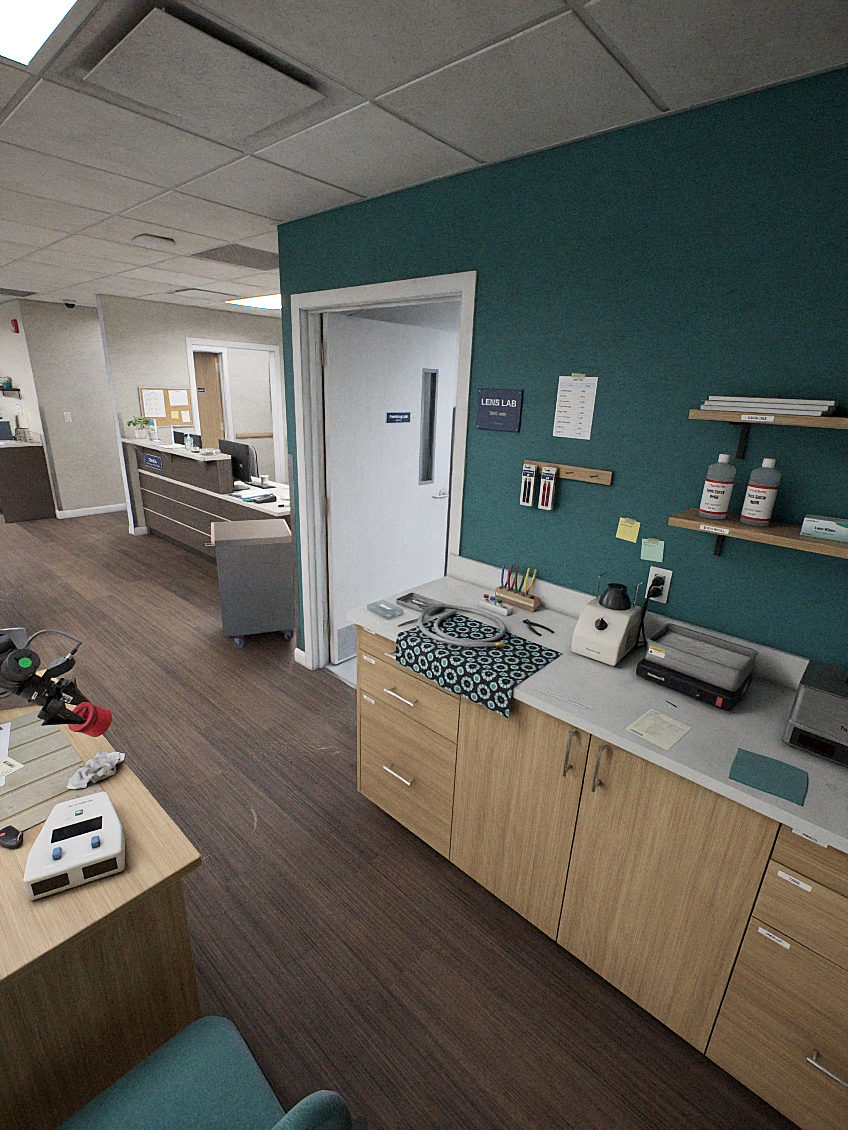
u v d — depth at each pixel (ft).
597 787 4.615
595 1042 4.831
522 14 3.555
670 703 4.710
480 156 5.770
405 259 7.043
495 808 5.524
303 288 8.520
